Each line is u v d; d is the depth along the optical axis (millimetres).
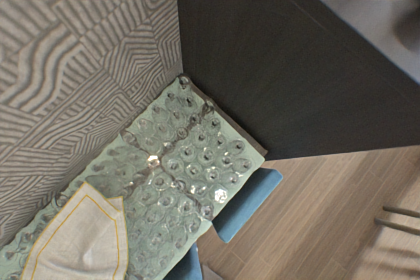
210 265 1587
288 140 653
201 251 1597
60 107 450
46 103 411
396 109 310
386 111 324
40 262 582
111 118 667
